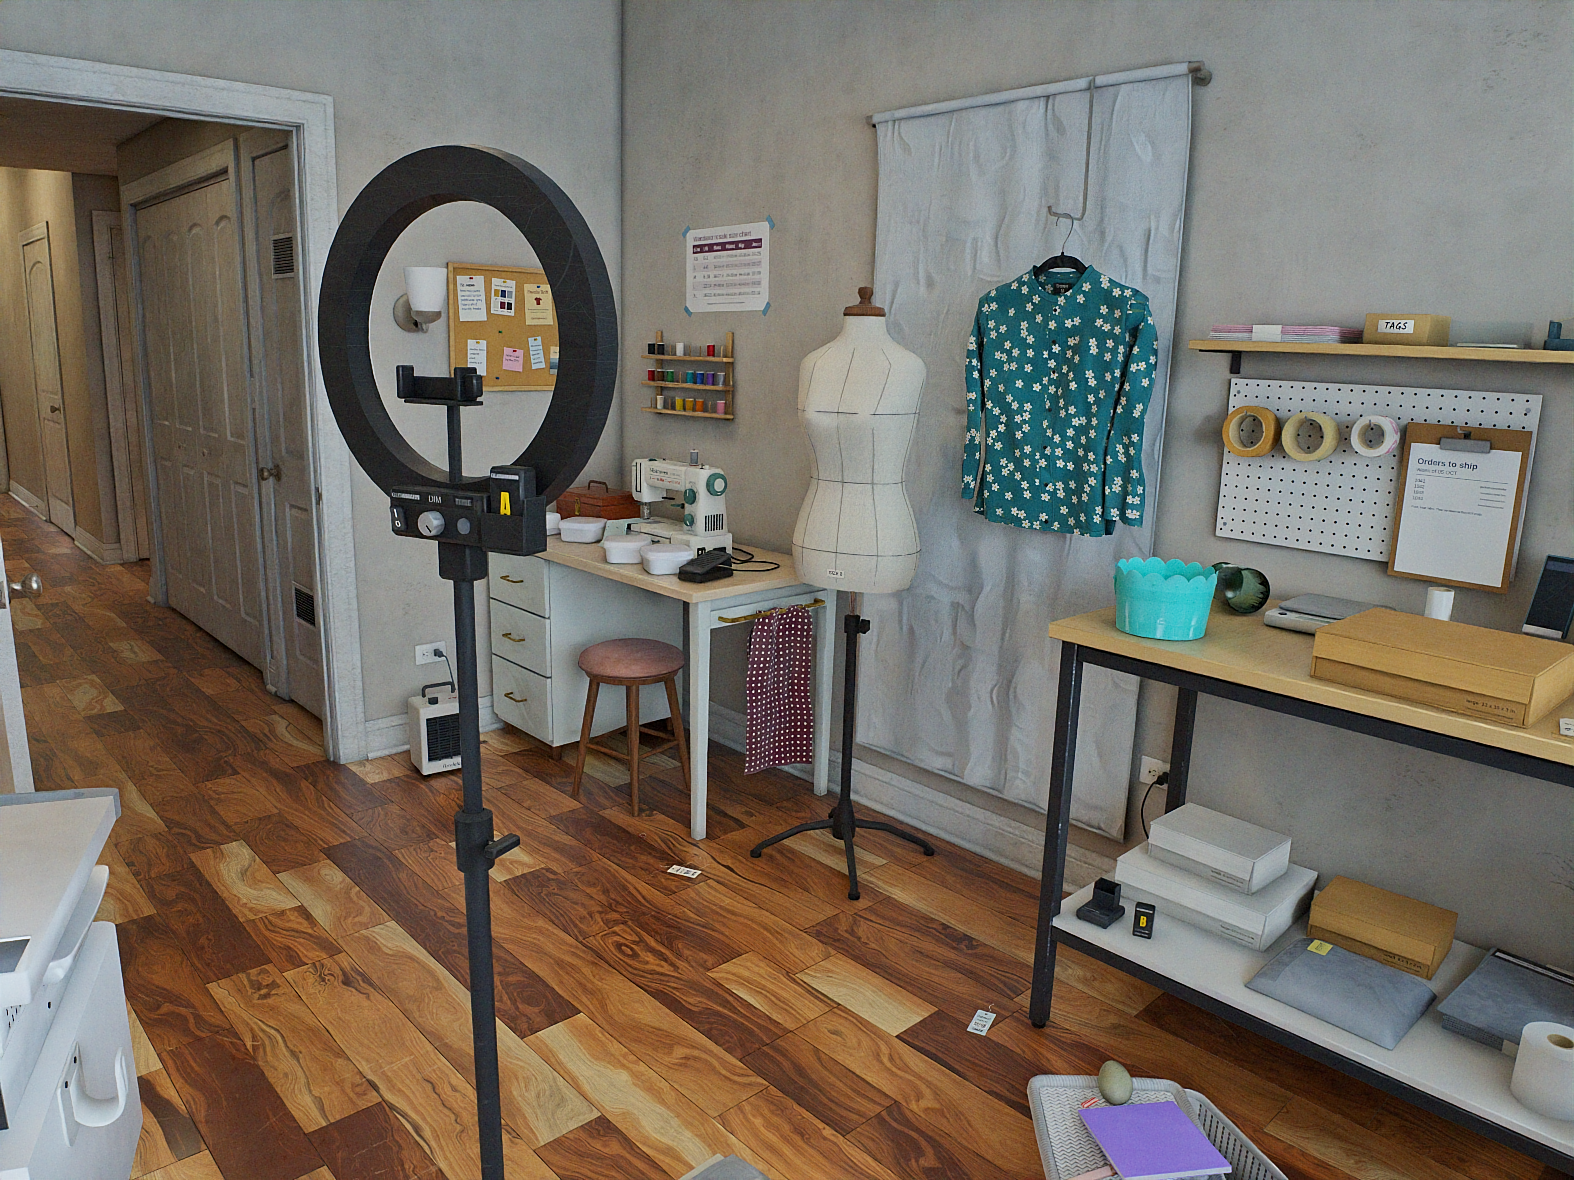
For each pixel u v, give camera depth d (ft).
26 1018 2.990
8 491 31.220
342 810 10.818
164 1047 7.061
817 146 10.760
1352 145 7.177
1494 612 6.917
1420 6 6.748
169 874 9.381
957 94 9.464
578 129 12.676
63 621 17.476
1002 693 9.884
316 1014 7.509
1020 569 9.533
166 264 16.290
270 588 13.879
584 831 10.542
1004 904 9.346
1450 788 7.243
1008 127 9.032
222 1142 6.232
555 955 8.378
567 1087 6.868
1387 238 7.100
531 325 12.684
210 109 9.963
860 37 10.175
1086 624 7.011
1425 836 7.399
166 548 18.238
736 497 12.354
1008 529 9.620
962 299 9.620
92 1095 3.303
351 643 11.838
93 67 9.236
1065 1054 7.323
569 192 12.745
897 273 10.130
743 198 11.641
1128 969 7.004
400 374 3.204
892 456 9.055
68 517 24.582
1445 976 6.712
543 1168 6.163
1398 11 6.847
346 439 3.435
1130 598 6.735
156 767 11.703
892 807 11.105
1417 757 7.379
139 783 11.266
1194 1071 7.152
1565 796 6.732
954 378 9.798
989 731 10.059
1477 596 6.981
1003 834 10.093
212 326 14.803
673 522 11.877
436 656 12.554
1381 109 7.012
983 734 10.096
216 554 16.008
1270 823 8.225
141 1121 3.929
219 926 8.584
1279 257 7.641
